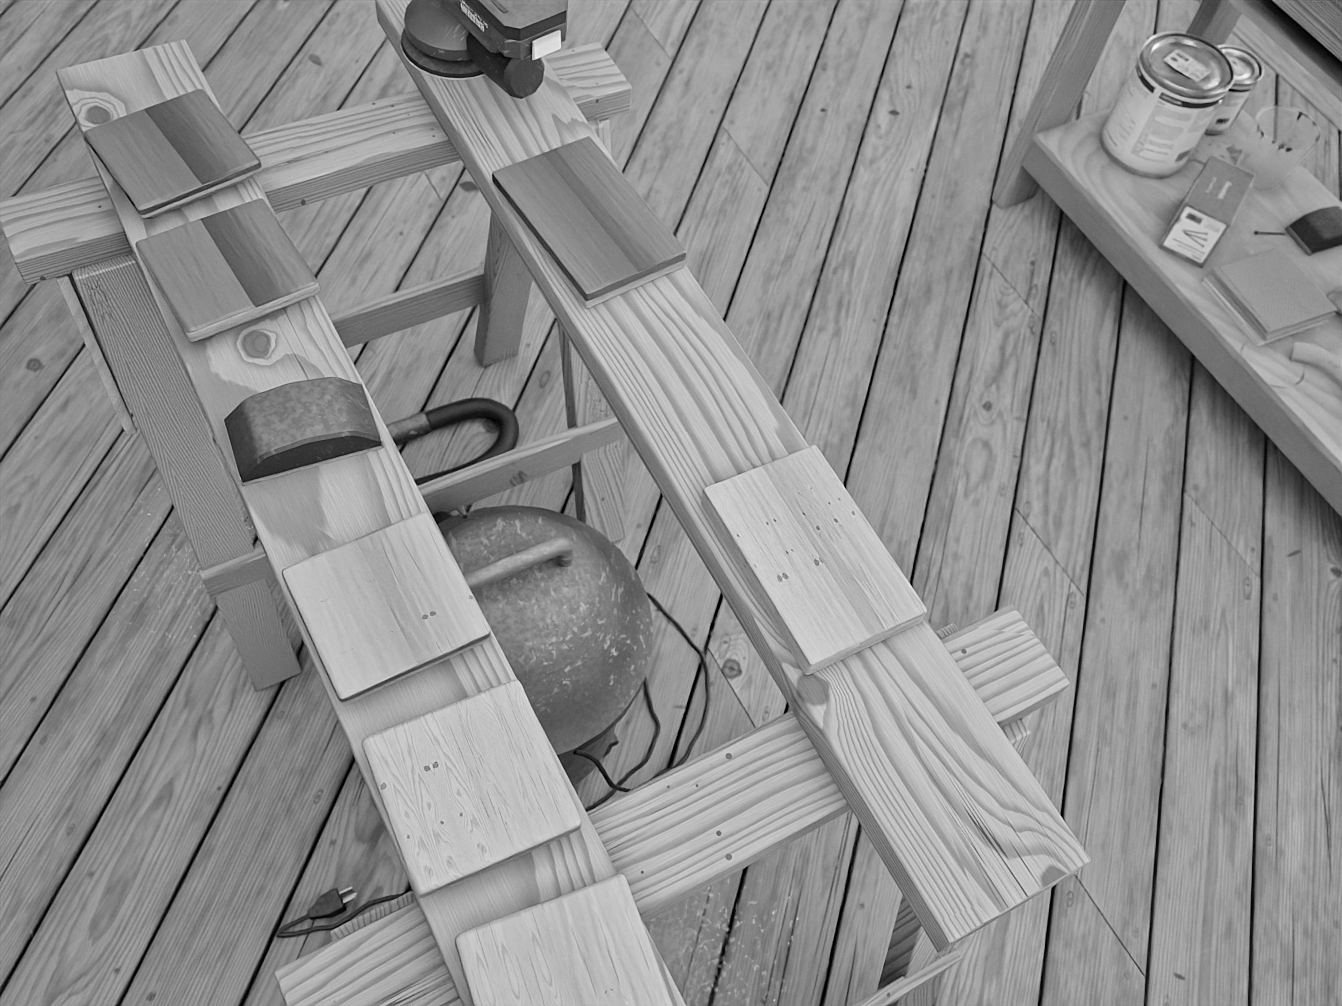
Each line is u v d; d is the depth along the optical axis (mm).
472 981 863
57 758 1732
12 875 1644
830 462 2141
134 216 1236
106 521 1935
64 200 1286
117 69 1343
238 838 1700
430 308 1927
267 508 1077
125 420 1421
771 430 1179
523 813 929
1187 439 2260
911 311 2347
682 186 2459
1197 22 2371
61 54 2470
